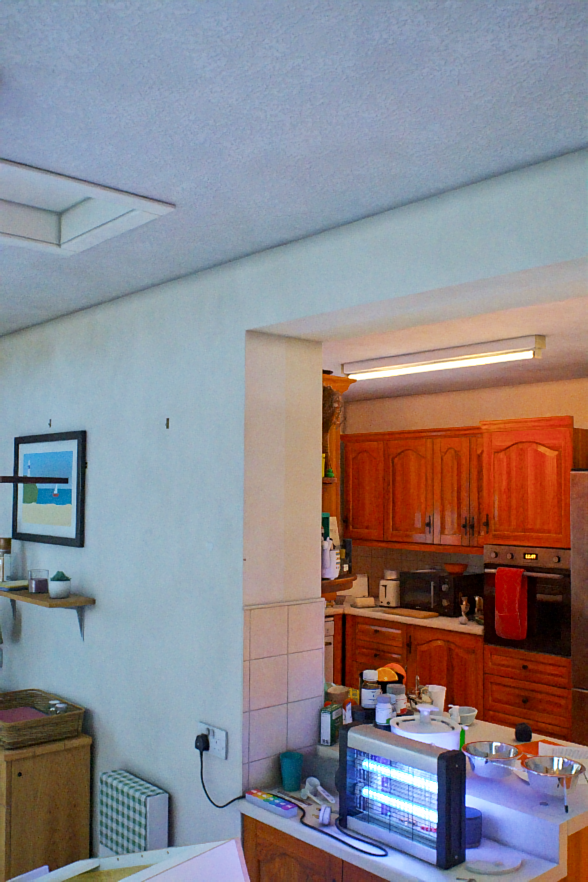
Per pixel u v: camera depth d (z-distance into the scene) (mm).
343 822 2265
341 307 2264
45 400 3591
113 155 1802
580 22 1267
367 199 2068
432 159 1812
